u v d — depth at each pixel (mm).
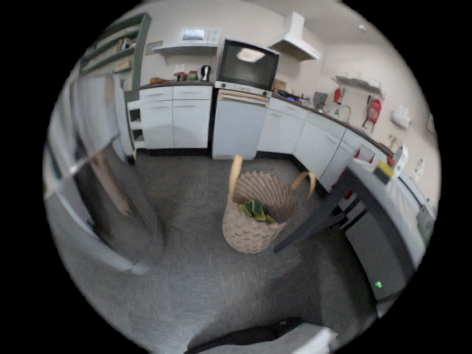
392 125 492
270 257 649
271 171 1473
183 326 199
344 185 292
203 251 613
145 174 998
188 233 684
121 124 232
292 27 641
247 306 375
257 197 838
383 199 150
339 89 1055
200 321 255
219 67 774
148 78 939
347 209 721
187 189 988
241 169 1384
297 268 585
